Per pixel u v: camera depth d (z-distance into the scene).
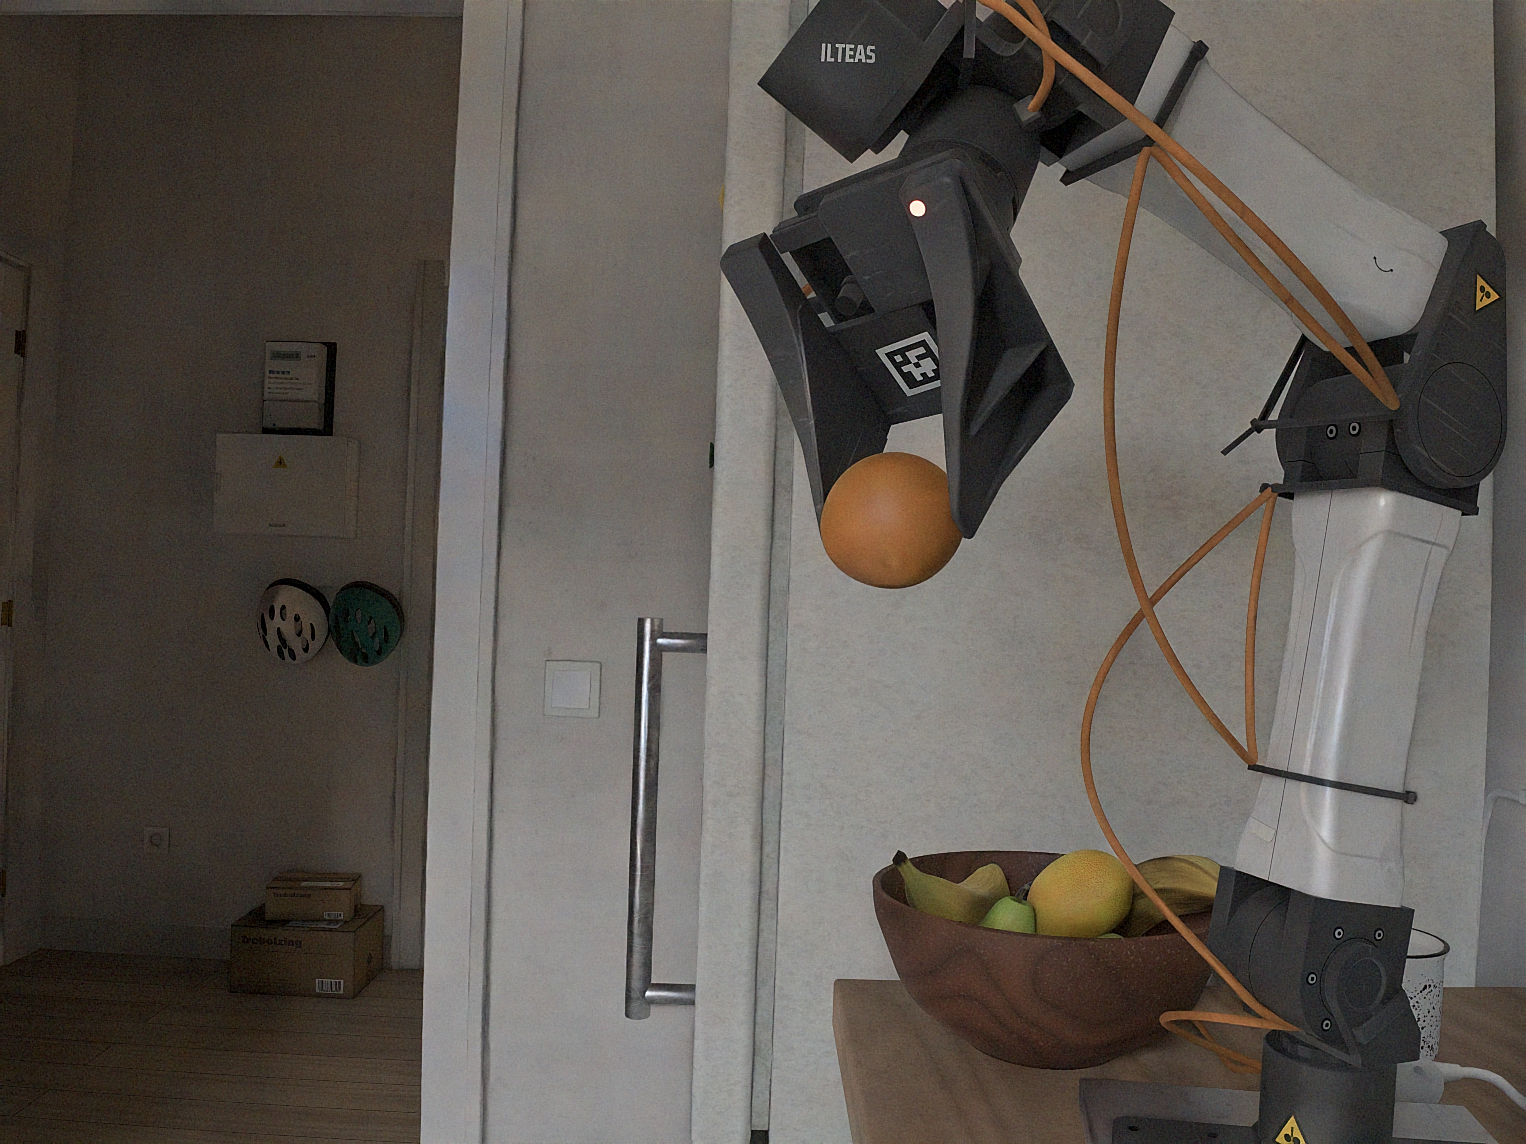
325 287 3.629
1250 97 0.982
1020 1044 0.723
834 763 0.971
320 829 3.609
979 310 0.428
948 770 0.972
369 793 3.612
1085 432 0.977
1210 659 0.975
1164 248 0.979
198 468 3.618
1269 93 0.982
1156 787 0.974
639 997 0.996
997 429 0.430
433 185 3.636
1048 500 0.976
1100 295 0.978
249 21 3.636
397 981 3.479
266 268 3.628
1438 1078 0.681
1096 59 0.482
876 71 0.470
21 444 3.426
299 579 3.617
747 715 0.971
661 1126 1.701
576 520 1.711
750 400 0.974
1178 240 0.979
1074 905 0.776
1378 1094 0.543
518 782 1.705
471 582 1.692
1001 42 0.489
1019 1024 0.712
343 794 3.611
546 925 1.703
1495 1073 0.752
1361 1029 0.522
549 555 1.709
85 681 3.606
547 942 1.703
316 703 3.613
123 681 3.607
